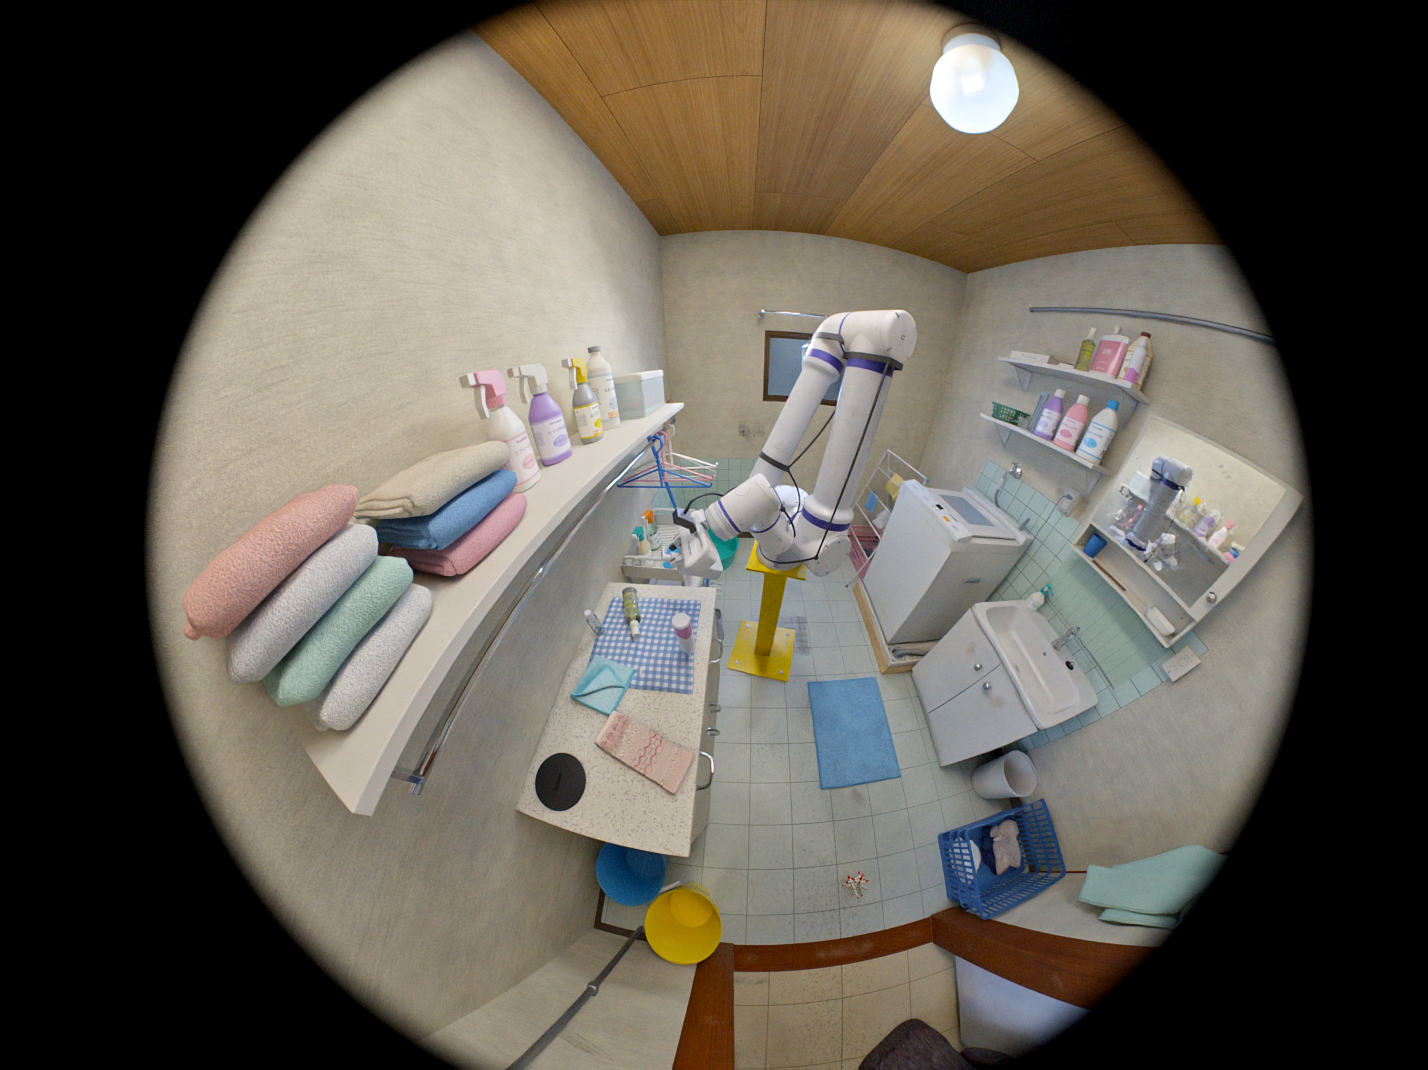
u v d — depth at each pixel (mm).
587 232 487
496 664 434
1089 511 596
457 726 308
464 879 185
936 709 1047
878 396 469
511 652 482
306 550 65
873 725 1181
